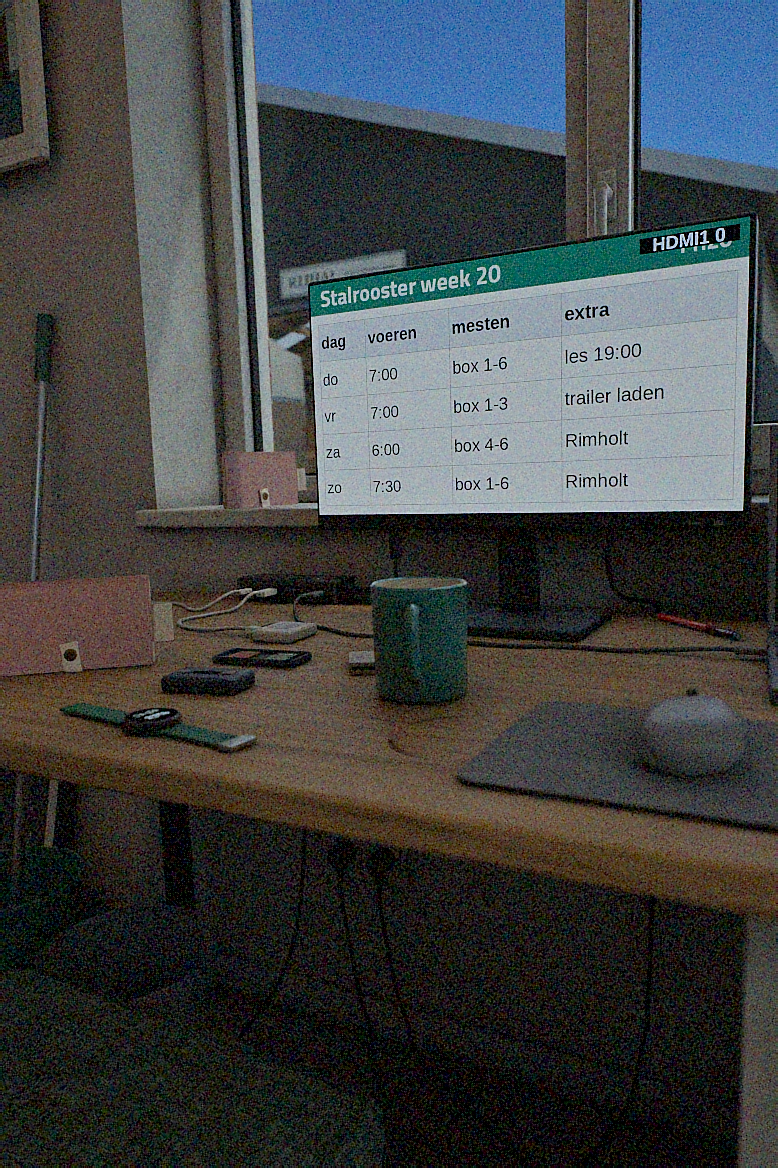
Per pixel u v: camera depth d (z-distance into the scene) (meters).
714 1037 1.144
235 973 1.530
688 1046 1.163
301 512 1.305
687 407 0.902
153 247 1.446
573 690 0.712
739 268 0.861
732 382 0.878
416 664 0.643
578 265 0.934
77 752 0.594
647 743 0.497
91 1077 0.657
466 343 1.006
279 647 0.936
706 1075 1.157
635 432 0.930
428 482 1.053
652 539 1.093
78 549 1.577
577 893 1.208
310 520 1.299
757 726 0.586
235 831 1.492
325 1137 0.598
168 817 1.434
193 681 0.740
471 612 1.054
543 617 1.001
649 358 0.913
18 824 1.494
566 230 1.282
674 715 0.503
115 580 0.851
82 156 1.445
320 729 0.626
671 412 0.910
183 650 0.938
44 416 1.509
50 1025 0.725
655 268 0.898
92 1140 0.593
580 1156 1.141
